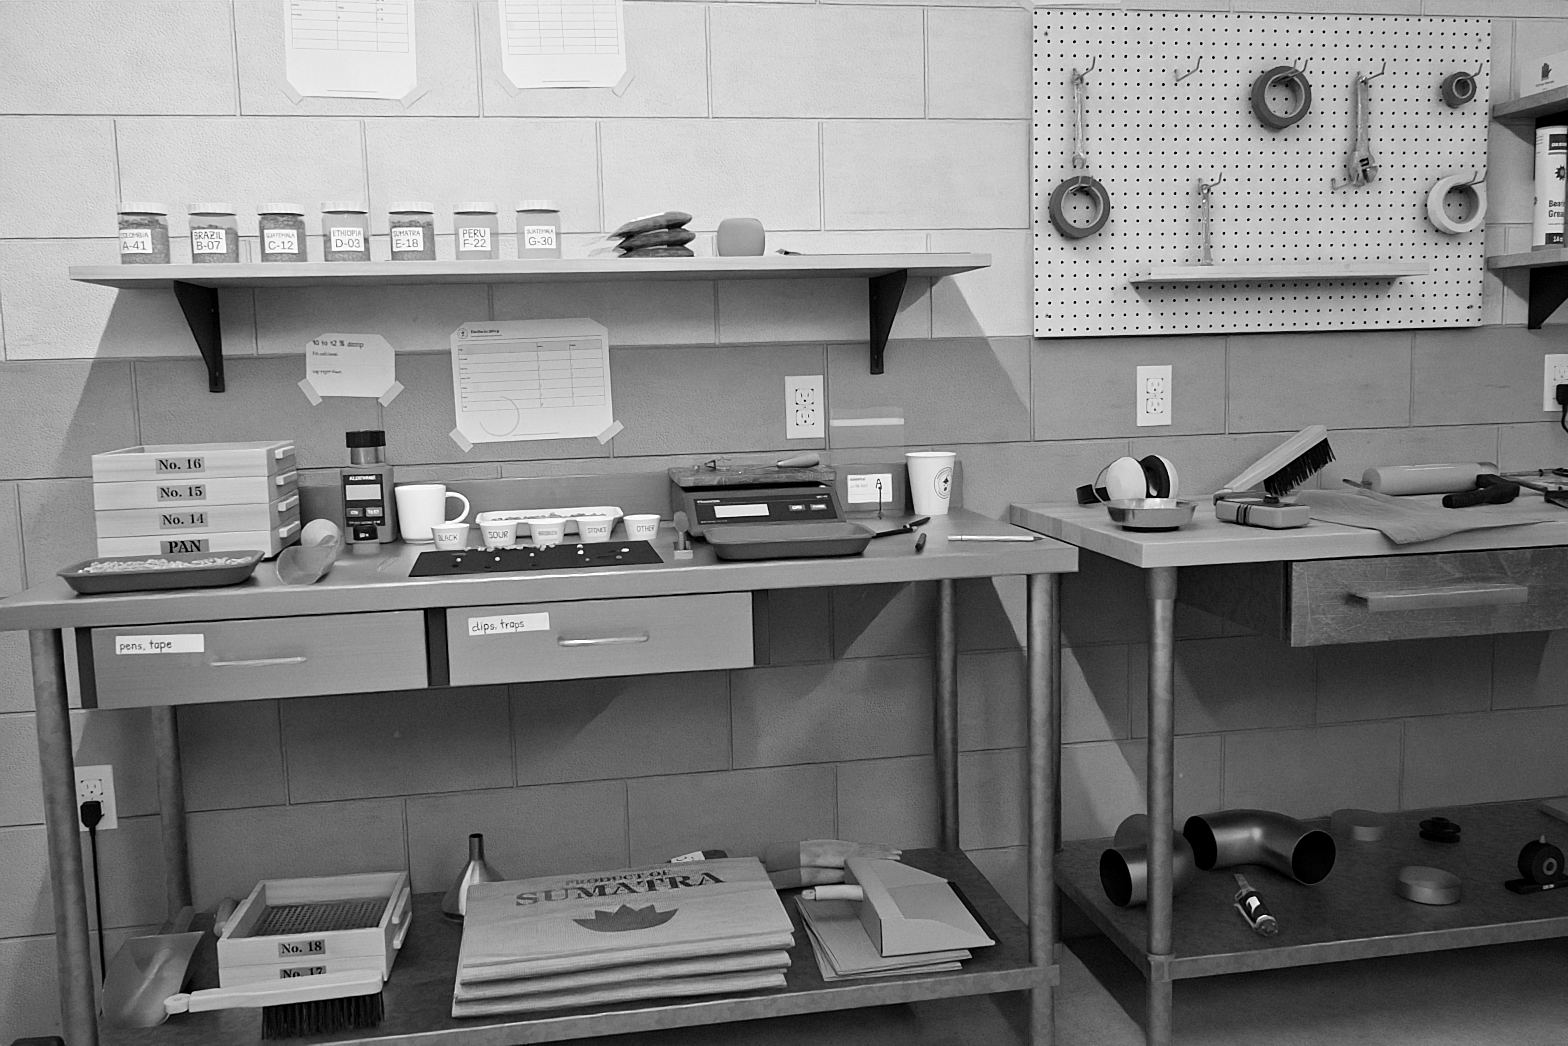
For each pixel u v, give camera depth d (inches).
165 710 90.08
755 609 76.23
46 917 92.94
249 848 94.81
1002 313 100.04
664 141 94.43
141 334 89.91
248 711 93.77
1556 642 111.31
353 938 81.08
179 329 90.28
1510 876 95.11
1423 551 81.93
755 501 86.26
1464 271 105.10
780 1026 93.81
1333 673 108.06
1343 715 108.63
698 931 80.63
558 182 93.49
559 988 77.36
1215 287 101.67
